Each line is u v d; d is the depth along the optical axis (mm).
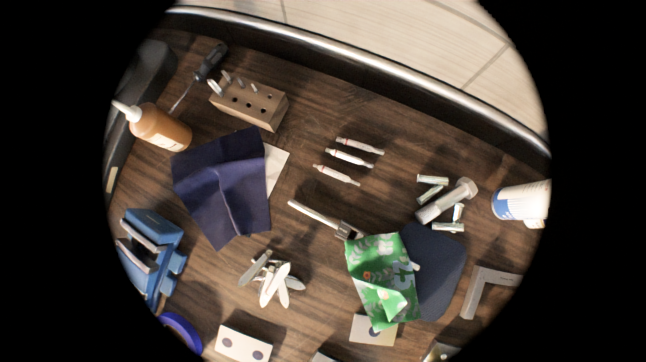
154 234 296
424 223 344
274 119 368
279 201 372
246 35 506
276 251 355
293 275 347
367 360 316
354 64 461
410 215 367
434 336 323
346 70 493
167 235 310
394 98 518
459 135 398
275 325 329
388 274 340
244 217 361
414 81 398
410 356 316
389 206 371
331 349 321
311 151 391
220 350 308
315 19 378
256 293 340
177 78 425
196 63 432
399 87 470
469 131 500
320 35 415
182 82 422
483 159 389
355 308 336
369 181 379
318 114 406
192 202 369
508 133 430
